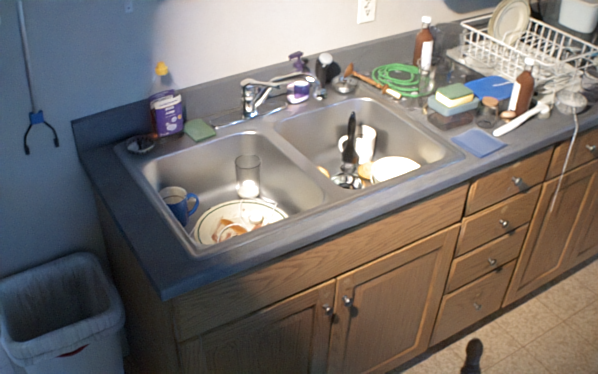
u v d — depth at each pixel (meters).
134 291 1.732
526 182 1.795
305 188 1.607
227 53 1.785
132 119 1.736
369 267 1.629
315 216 1.450
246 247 1.378
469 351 1.033
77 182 1.792
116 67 1.645
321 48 1.935
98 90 1.658
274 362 1.674
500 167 1.674
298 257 1.461
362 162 1.916
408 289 1.799
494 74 1.990
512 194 1.800
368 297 1.714
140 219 1.473
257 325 1.536
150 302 1.558
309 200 1.606
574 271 2.509
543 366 2.138
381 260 1.638
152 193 1.548
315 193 1.567
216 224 1.687
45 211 1.795
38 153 1.678
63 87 1.604
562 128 1.721
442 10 2.086
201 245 1.387
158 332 1.600
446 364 2.182
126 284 1.825
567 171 1.915
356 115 1.926
